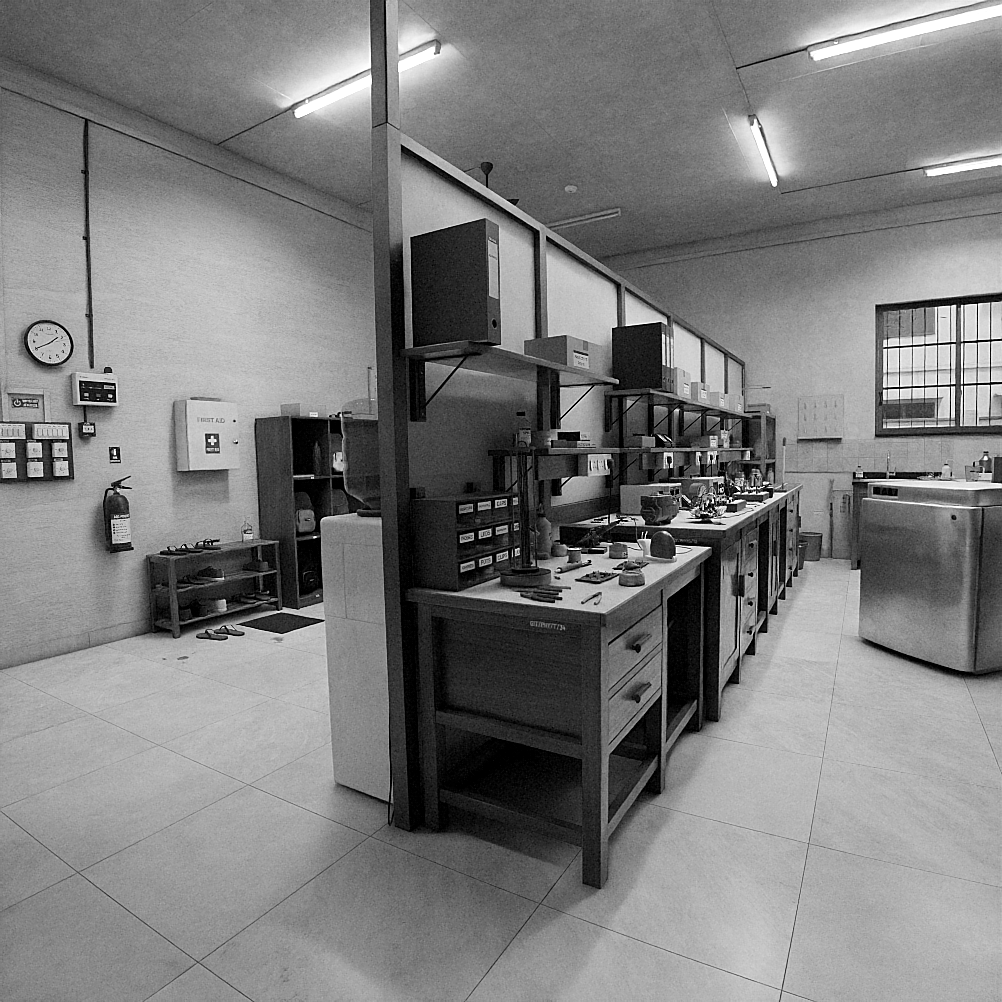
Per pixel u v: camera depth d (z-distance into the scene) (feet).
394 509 6.049
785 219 20.732
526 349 7.983
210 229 14.902
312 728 8.794
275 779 7.359
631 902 5.174
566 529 8.746
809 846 5.815
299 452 17.251
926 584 10.427
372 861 5.806
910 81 12.482
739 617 9.988
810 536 20.826
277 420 15.699
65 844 5.977
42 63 11.194
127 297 13.229
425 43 11.392
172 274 14.108
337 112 13.716
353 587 6.761
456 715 6.060
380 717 6.701
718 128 14.705
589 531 8.136
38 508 11.827
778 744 7.956
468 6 10.403
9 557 11.394
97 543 12.829
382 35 5.719
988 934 4.518
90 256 12.514
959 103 13.231
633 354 10.594
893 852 5.633
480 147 15.595
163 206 13.838
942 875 5.254
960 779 6.832
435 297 5.950
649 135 15.071
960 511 9.824
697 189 18.322
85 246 12.417
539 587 6.113
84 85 12.039
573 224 20.572
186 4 9.976
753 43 11.422
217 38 10.928
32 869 5.561
